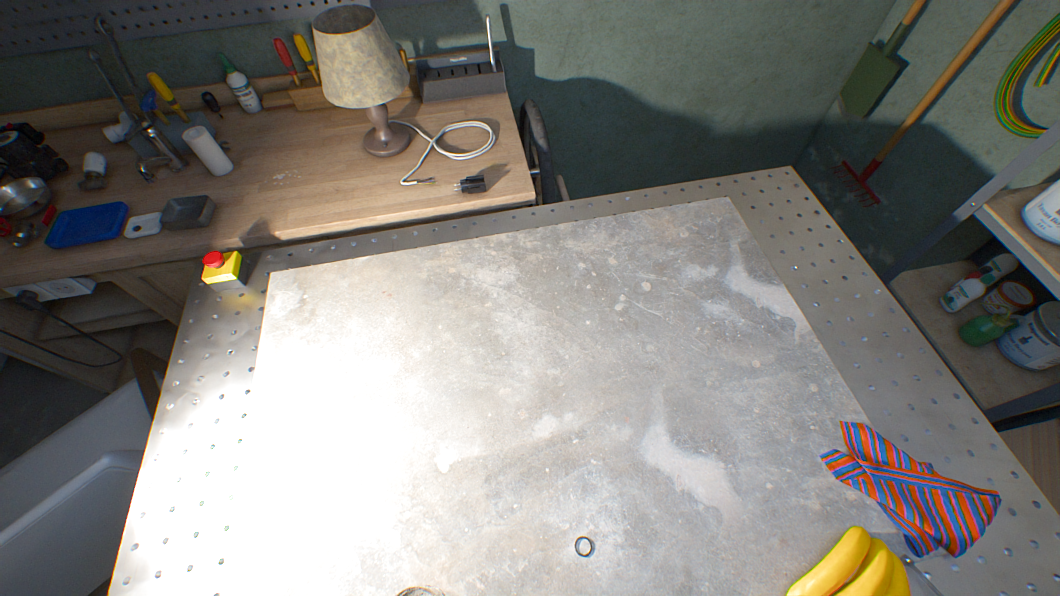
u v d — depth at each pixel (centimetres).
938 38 146.9
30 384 183.4
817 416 80.6
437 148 125.6
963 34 139.3
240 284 98.7
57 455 119.5
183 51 128.7
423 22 135.3
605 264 101.0
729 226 106.6
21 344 139.4
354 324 93.5
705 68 168.0
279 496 74.9
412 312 94.9
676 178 216.9
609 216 109.2
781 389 83.7
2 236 110.8
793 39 164.4
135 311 147.7
